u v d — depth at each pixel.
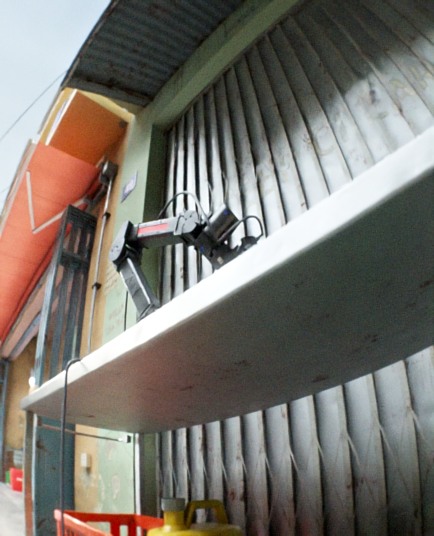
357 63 1.209
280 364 0.567
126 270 0.904
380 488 0.689
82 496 1.639
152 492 1.356
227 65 2.065
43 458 1.724
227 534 0.516
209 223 0.767
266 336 0.455
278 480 0.941
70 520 0.726
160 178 2.270
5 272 3.807
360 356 0.583
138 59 2.198
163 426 1.106
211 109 2.079
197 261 1.651
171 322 0.420
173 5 1.834
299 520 0.851
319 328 0.447
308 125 1.353
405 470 0.673
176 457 1.364
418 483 0.611
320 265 0.318
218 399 0.763
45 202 2.907
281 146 1.451
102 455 1.581
